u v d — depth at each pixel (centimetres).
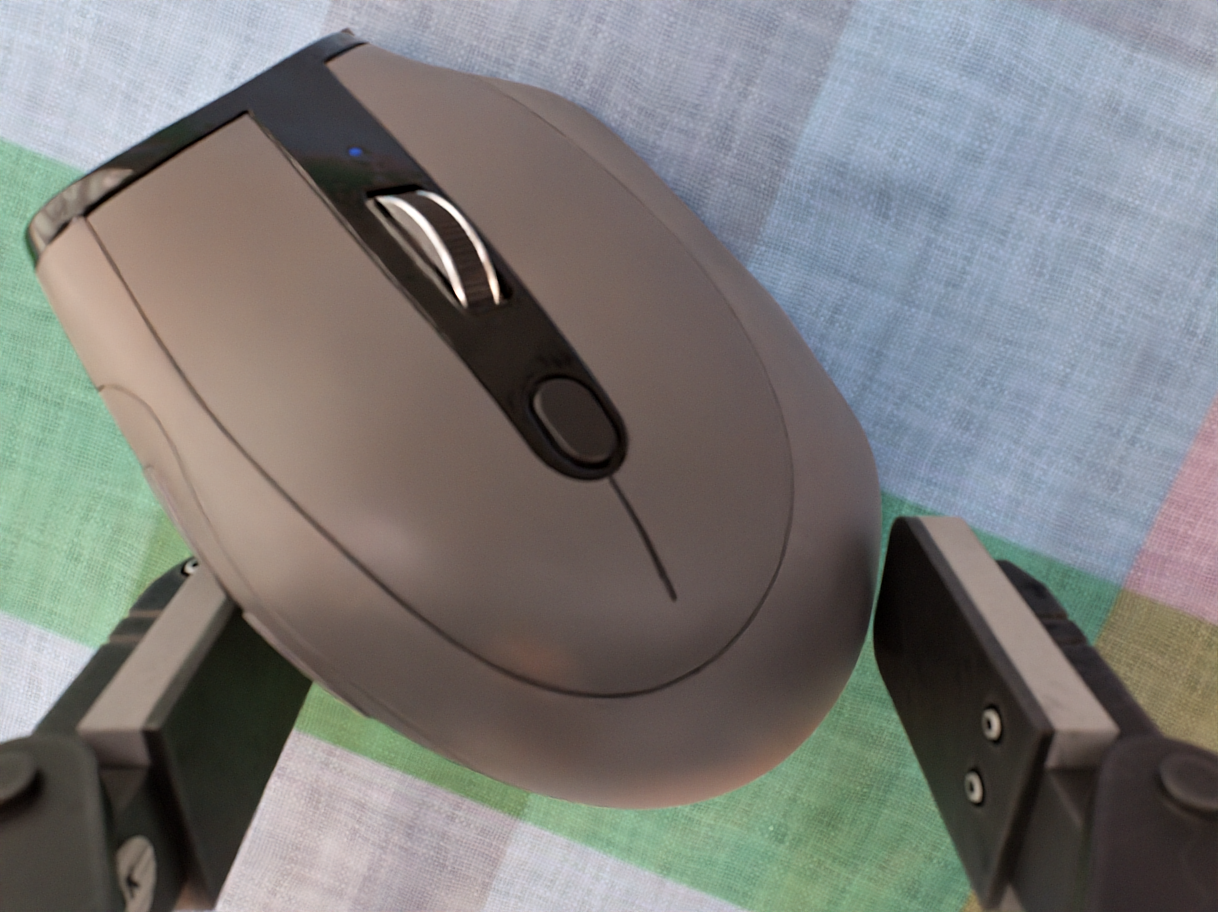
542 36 13.0
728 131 13.0
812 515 9.5
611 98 13.0
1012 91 12.7
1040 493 13.4
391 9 13.0
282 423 7.4
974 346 13.2
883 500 13.5
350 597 7.0
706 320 9.9
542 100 11.7
